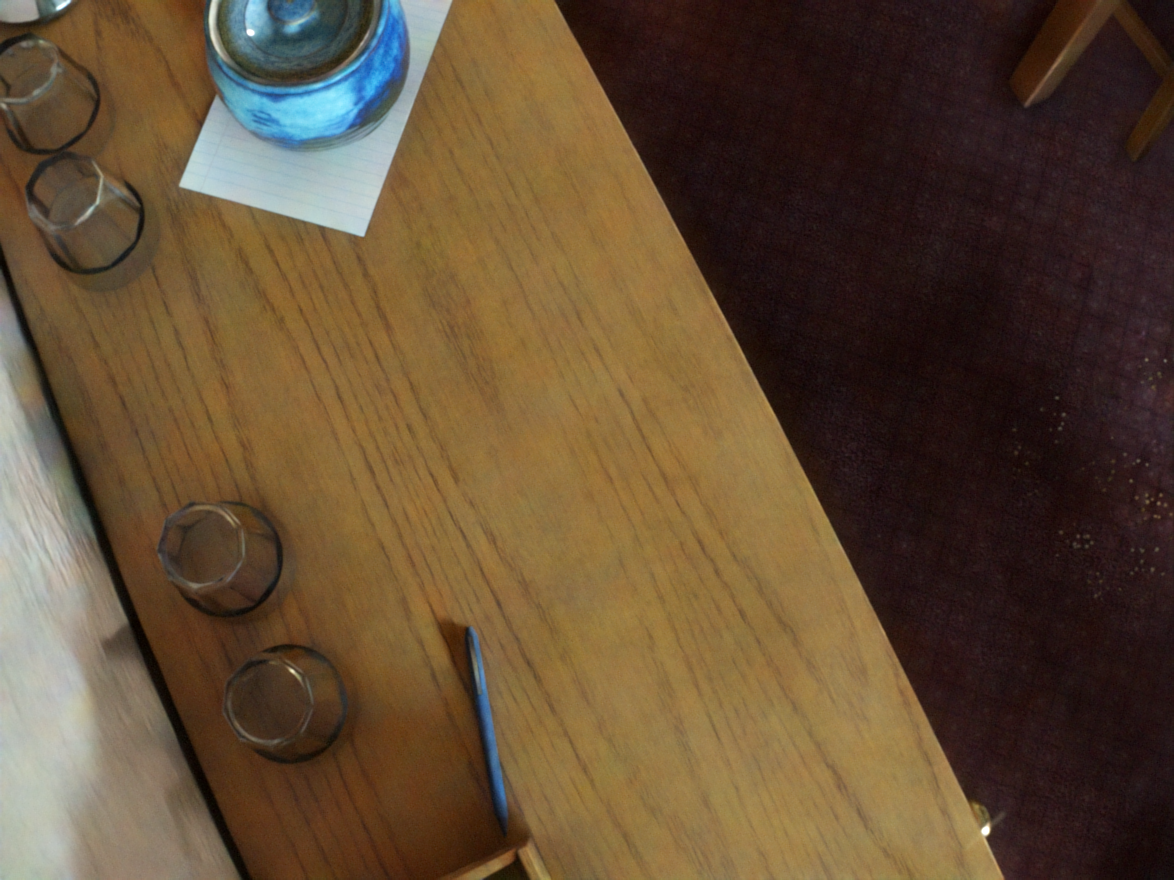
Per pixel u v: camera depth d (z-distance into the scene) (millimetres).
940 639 1785
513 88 996
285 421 942
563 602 917
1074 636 1786
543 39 1005
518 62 1001
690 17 1975
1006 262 1898
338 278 964
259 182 978
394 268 966
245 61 879
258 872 877
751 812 888
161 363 950
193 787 880
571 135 988
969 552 1810
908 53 1966
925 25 1977
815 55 1963
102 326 956
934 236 1905
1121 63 1969
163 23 1008
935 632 1787
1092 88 1959
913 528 1817
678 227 1904
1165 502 1826
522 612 916
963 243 1903
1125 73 1965
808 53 1964
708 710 903
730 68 1957
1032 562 1807
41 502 834
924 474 1832
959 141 1937
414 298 961
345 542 925
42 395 943
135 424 941
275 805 887
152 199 977
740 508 931
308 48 890
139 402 944
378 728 898
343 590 918
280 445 938
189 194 978
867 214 1911
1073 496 1827
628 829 886
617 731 899
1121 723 1760
